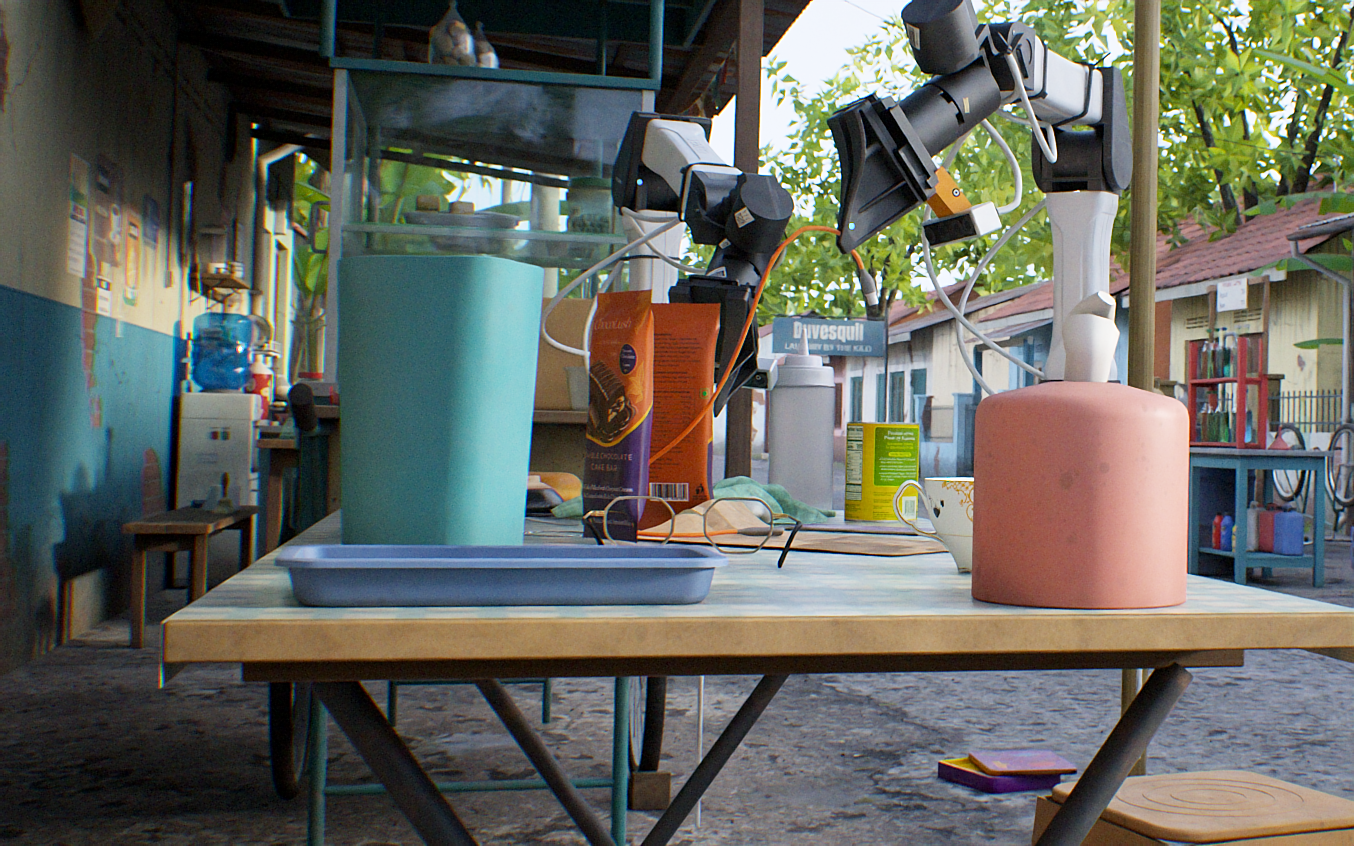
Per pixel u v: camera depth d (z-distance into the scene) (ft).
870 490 6.088
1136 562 3.192
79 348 21.559
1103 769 3.501
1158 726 3.541
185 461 28.245
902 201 5.203
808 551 4.545
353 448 3.596
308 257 53.694
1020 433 3.212
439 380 3.547
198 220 30.541
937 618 3.018
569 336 10.578
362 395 3.579
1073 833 3.474
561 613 2.913
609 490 4.693
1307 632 3.204
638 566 3.030
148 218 25.852
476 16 17.057
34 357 19.350
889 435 6.095
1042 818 6.535
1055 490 3.180
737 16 20.496
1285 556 33.532
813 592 3.393
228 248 34.240
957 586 3.597
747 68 20.298
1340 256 60.647
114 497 23.988
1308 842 6.052
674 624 2.895
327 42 10.829
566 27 17.288
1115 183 6.161
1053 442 3.185
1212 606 3.284
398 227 10.977
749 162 20.275
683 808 6.240
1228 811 6.161
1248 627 3.172
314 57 28.187
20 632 19.105
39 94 19.227
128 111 24.138
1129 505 3.189
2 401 18.081
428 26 16.933
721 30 22.654
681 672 3.284
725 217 6.144
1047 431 3.188
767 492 6.118
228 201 34.134
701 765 6.280
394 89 11.512
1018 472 3.211
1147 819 6.004
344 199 11.808
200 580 21.096
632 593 3.055
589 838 6.236
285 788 12.328
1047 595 3.177
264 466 29.949
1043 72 5.689
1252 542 35.058
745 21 20.306
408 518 3.554
